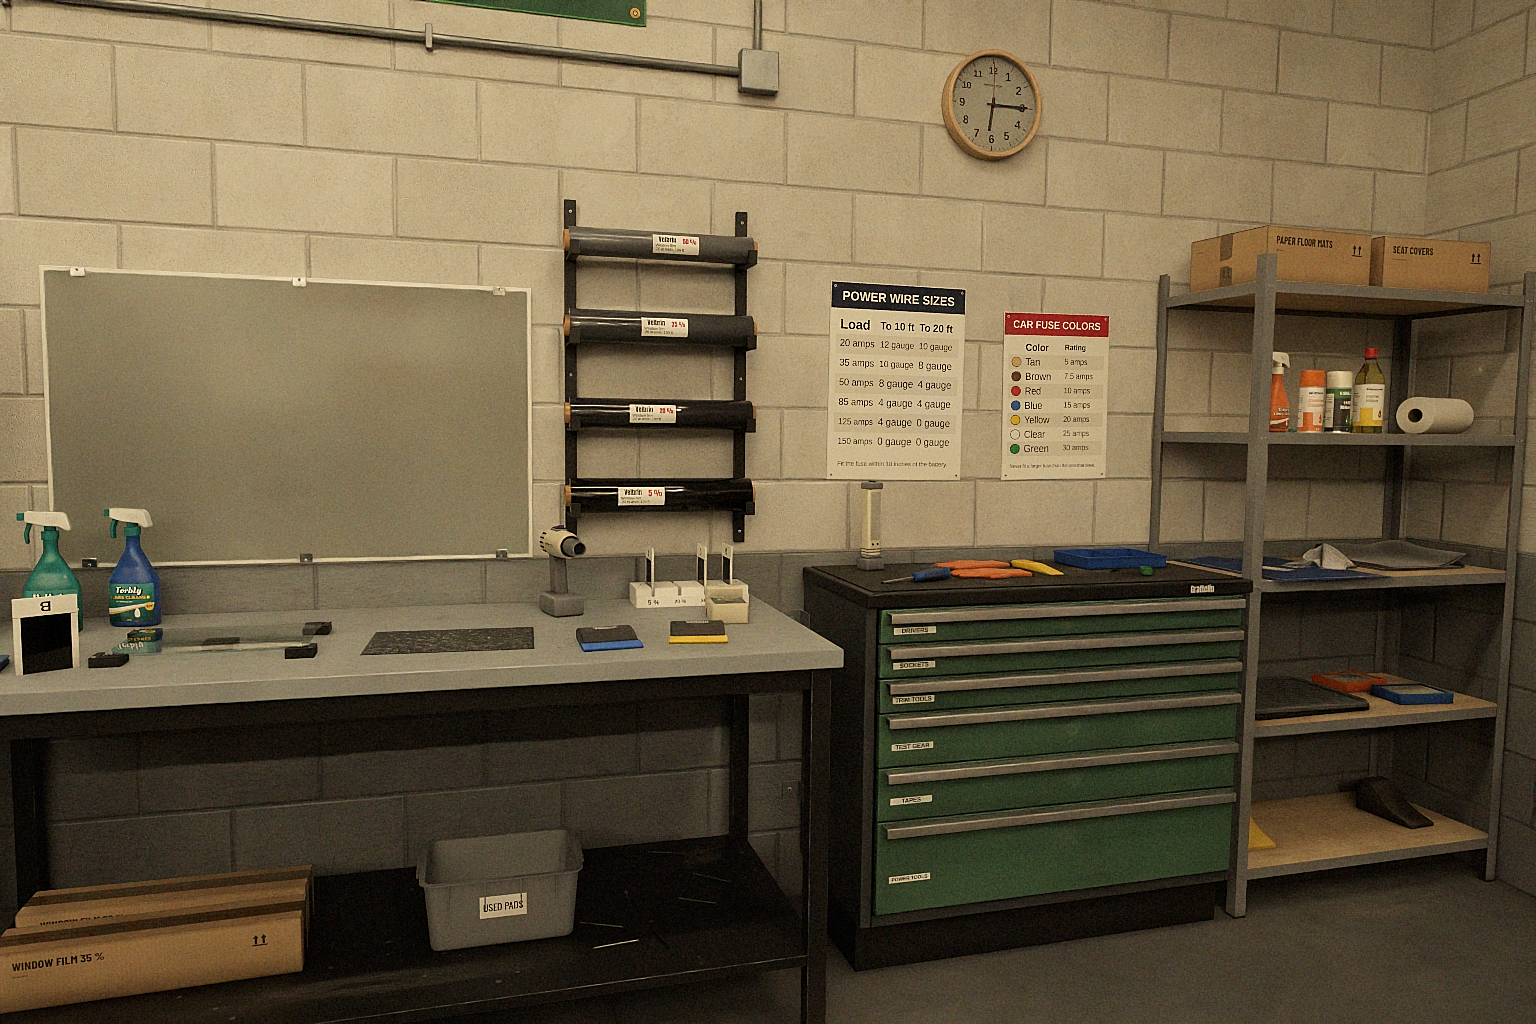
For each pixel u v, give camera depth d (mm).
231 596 2571
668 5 2755
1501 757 3191
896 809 2553
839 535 3010
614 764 2877
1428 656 3500
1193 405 3313
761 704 2984
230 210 2503
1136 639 2674
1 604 2435
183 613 2544
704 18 2784
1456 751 3387
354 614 2563
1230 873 2880
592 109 2721
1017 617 2570
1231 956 2741
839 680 2695
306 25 2499
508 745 2791
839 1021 2421
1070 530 3223
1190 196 3249
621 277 2777
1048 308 3141
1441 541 3445
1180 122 3218
